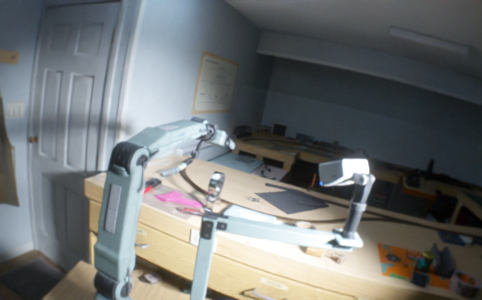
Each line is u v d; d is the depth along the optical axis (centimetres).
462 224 273.2
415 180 282.2
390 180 296.0
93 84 160.2
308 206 161.4
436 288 91.2
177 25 179.1
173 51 183.5
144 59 159.2
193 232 117.6
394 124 362.6
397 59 280.7
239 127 329.9
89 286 90.1
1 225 177.2
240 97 319.6
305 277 104.3
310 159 323.6
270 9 231.1
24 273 177.1
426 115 347.6
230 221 58.5
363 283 96.9
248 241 113.1
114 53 150.0
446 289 90.6
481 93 251.6
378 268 104.6
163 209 125.6
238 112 325.4
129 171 63.3
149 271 160.5
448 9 127.2
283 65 405.6
